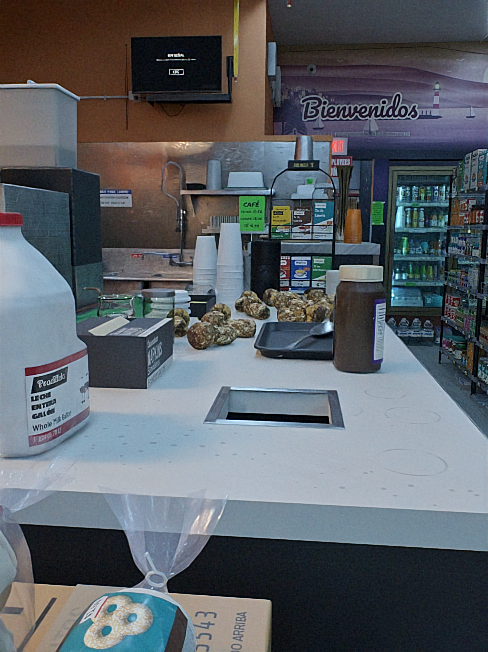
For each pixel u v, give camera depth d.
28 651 0.395
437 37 6.550
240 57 5.422
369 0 5.514
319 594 0.538
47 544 0.557
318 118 6.964
